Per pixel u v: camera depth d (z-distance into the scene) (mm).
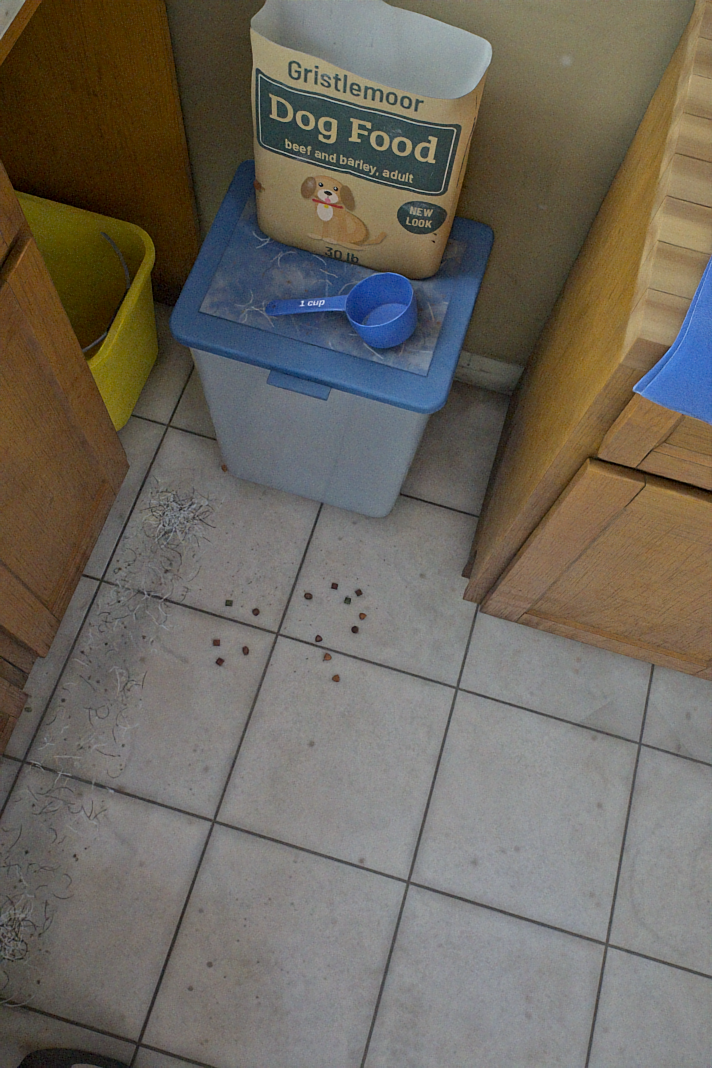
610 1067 1210
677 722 1394
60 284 1528
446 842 1304
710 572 961
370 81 847
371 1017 1213
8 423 929
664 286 617
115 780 1305
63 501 1145
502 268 1306
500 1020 1223
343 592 1436
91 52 1112
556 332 1191
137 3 1023
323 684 1378
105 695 1349
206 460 1506
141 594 1412
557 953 1259
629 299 743
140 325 1410
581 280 1094
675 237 634
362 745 1348
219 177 1301
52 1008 1191
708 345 585
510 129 1072
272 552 1453
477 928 1264
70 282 1514
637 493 834
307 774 1326
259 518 1473
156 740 1330
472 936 1259
